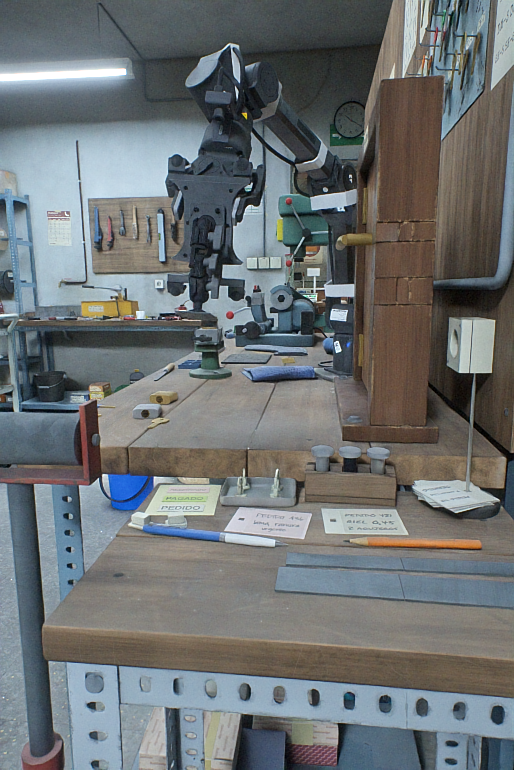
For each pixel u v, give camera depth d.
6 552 2.243
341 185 1.018
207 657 0.368
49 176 4.516
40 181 4.533
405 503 0.586
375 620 0.382
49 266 4.658
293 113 0.900
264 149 4.270
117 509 2.658
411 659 0.350
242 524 0.535
